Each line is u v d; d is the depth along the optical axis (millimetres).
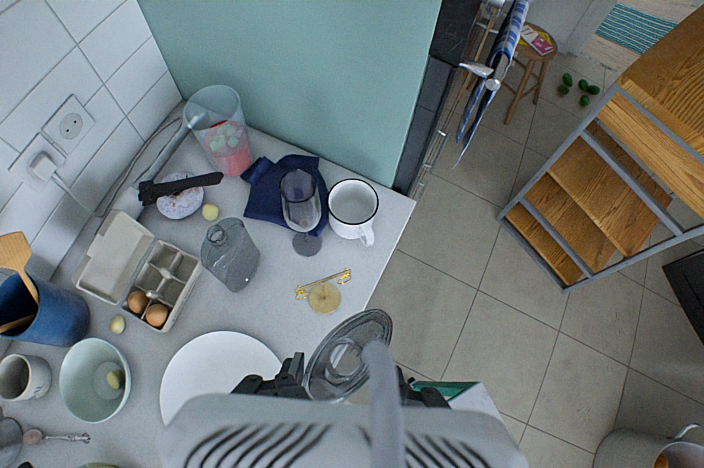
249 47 556
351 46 460
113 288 618
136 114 710
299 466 69
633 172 1253
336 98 573
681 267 1486
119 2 528
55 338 547
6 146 465
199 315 642
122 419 570
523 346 1477
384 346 68
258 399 86
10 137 465
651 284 1564
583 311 1525
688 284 1466
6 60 413
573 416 1356
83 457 541
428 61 463
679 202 1741
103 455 545
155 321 589
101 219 712
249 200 719
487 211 1709
